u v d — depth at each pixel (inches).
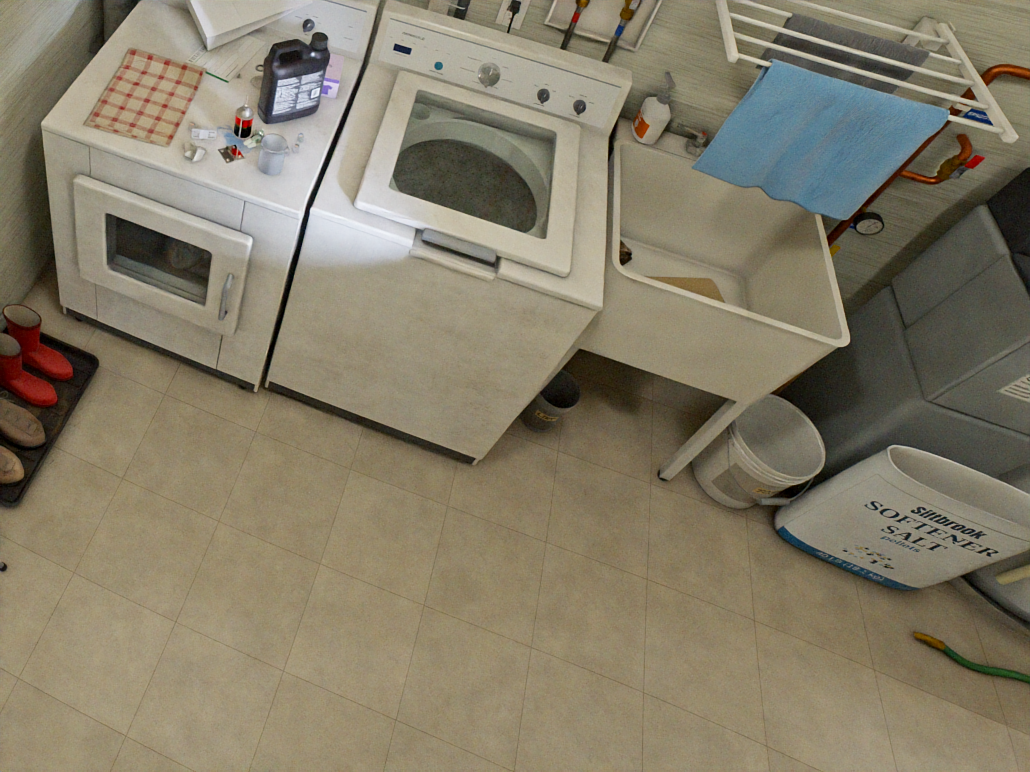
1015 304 61.34
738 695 69.28
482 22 85.64
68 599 77.99
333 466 89.09
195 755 67.23
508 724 68.41
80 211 83.44
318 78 76.34
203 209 76.46
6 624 75.91
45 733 68.46
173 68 84.17
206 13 84.05
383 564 80.53
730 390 71.98
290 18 88.11
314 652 74.04
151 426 92.93
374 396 86.04
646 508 83.67
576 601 76.60
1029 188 63.90
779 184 61.05
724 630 73.63
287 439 91.69
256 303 82.36
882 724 67.23
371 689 71.27
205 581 79.55
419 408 83.87
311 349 85.44
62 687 71.58
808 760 65.33
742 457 78.34
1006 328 61.47
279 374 91.39
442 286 70.46
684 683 70.25
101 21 101.91
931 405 67.91
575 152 75.19
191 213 77.63
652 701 69.24
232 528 83.83
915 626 73.29
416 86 82.16
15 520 84.16
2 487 86.80
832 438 78.67
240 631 75.71
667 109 78.47
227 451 90.61
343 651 74.03
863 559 74.90
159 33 89.68
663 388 95.09
